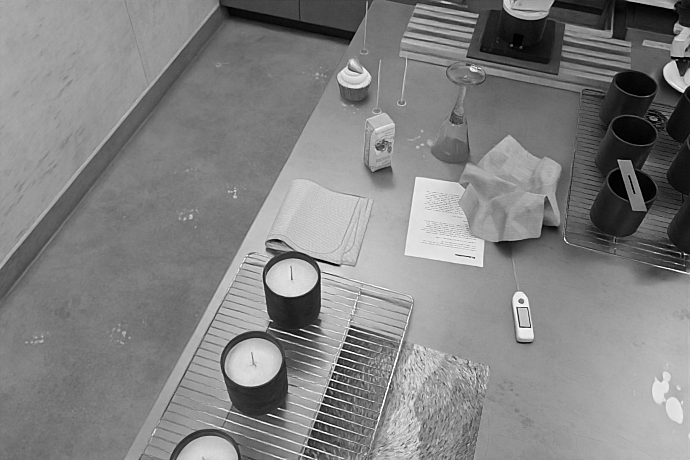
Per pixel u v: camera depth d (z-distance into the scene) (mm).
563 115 1239
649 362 897
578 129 1213
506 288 973
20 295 1997
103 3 2103
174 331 1928
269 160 2411
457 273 989
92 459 1676
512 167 1116
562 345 911
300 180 1080
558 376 880
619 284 983
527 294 967
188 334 1923
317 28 2935
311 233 1024
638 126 1094
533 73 1290
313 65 2800
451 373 878
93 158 2265
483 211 1068
